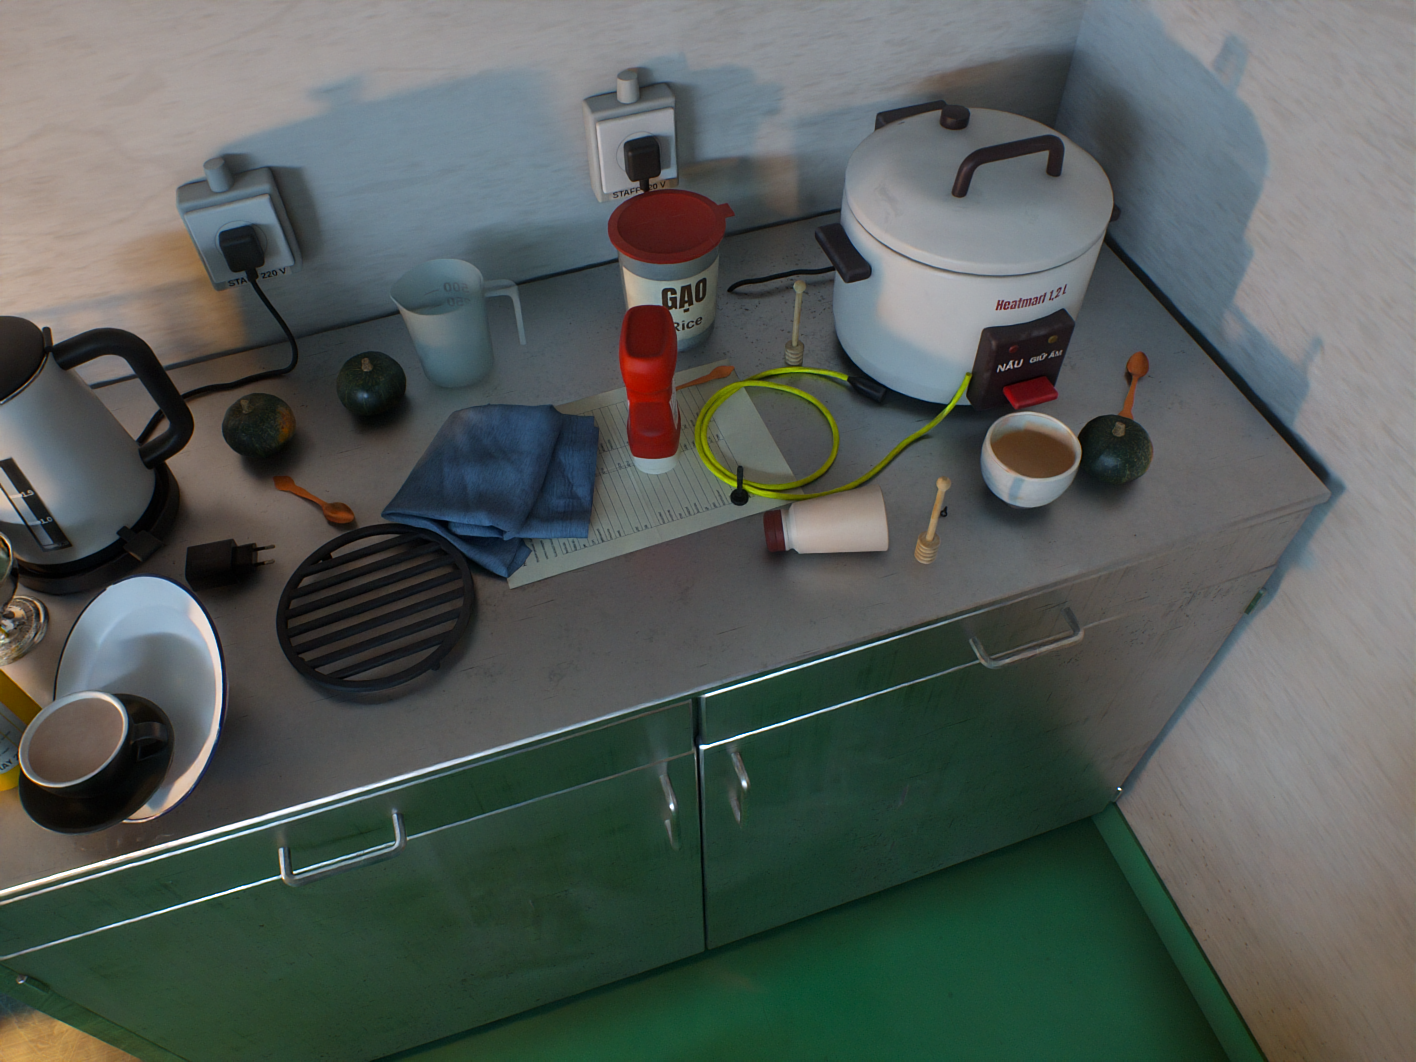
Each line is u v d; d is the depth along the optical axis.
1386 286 0.906
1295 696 1.162
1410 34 0.816
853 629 0.931
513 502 0.990
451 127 1.072
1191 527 0.985
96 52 0.909
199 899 0.922
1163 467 1.031
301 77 0.985
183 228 1.062
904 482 1.031
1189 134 1.090
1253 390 1.103
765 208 1.277
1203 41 1.034
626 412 1.100
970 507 1.009
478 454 1.038
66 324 1.100
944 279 0.948
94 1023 1.132
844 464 1.047
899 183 0.963
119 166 0.993
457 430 1.064
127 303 1.105
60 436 0.895
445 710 0.896
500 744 0.875
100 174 0.992
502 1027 1.540
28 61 0.896
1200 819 1.408
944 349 1.010
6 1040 1.356
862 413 1.089
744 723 0.980
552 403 1.113
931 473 1.036
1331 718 1.114
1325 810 1.159
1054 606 0.998
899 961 1.578
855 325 1.068
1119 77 1.171
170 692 0.886
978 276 0.940
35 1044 1.352
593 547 0.995
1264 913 1.318
